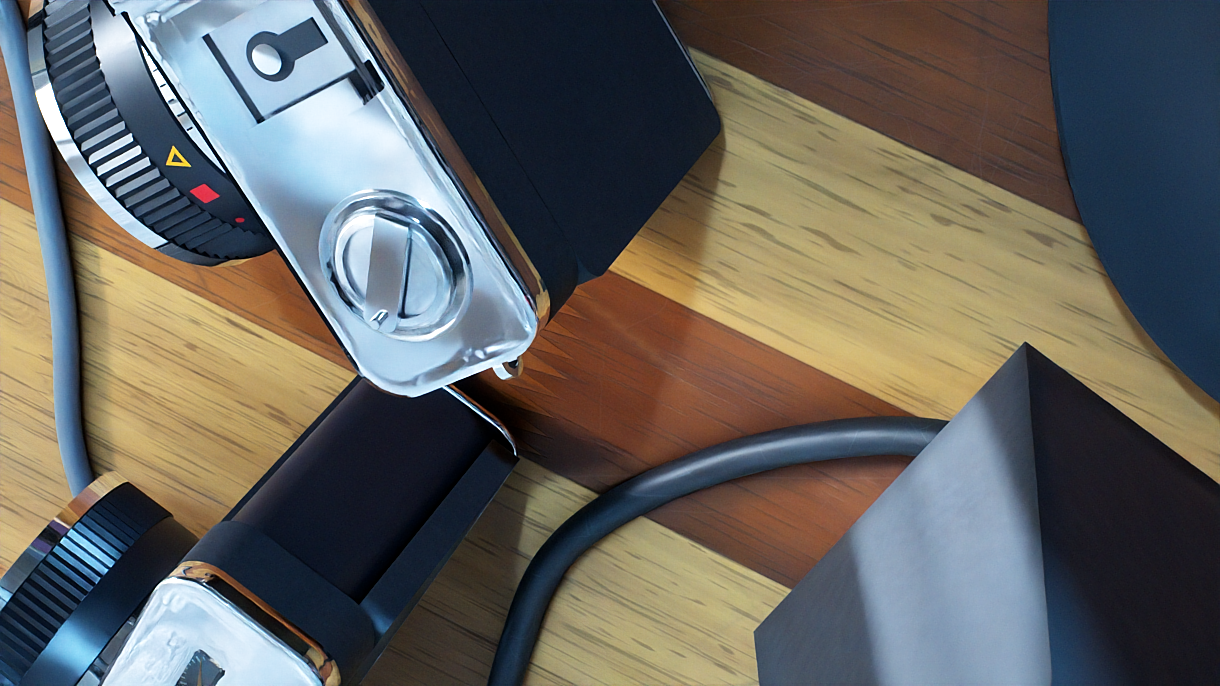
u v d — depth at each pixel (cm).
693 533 38.0
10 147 39.7
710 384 36.4
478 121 28.9
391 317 29.2
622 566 39.0
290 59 28.0
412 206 28.5
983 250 33.3
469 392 38.4
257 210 29.6
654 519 38.2
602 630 39.9
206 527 42.4
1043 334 33.6
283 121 28.3
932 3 31.7
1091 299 33.0
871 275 34.2
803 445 35.4
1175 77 29.7
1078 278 32.9
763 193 34.3
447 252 28.7
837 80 32.9
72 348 41.0
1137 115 30.2
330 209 29.1
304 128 28.2
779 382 35.8
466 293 28.8
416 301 29.1
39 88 30.6
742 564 37.9
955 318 34.0
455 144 28.3
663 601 39.0
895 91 32.6
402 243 28.5
